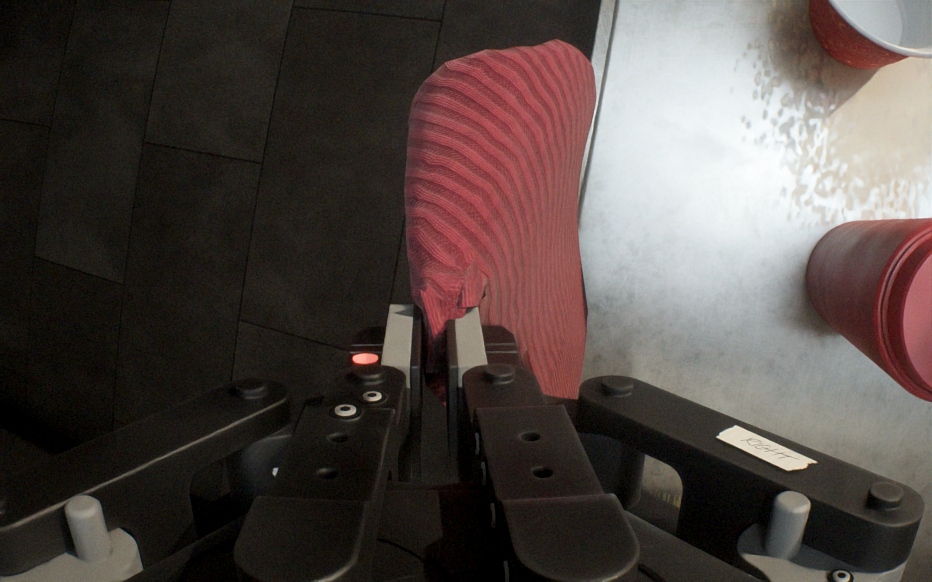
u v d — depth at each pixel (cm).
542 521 7.6
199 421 11.1
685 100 36.1
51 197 162.4
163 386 155.5
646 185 36.8
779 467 9.9
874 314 20.0
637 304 37.3
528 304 21.8
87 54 157.7
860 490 9.2
